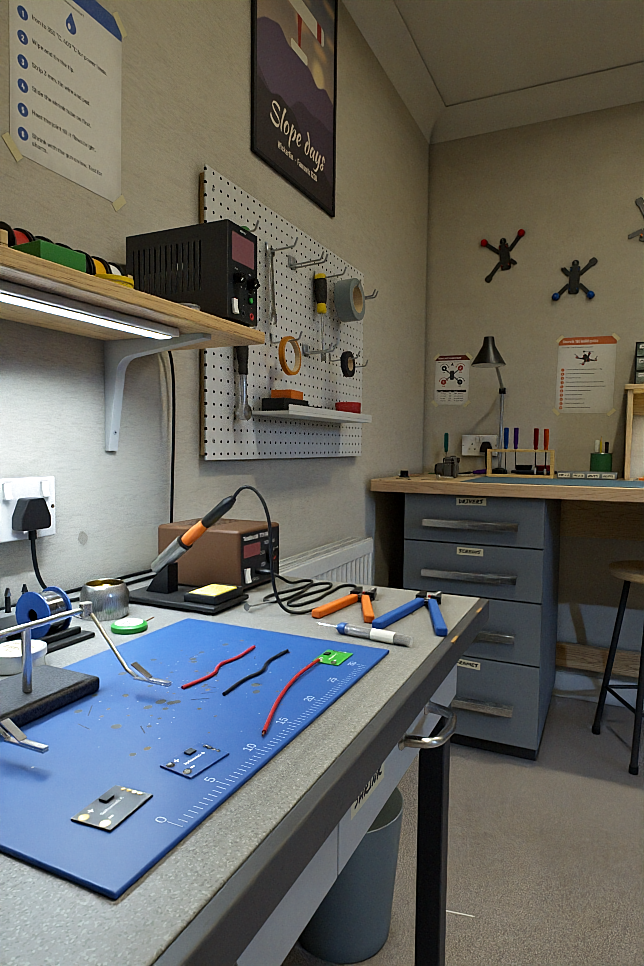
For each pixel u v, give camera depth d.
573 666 2.442
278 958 0.420
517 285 2.512
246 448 1.372
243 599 0.894
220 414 1.277
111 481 1.036
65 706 0.532
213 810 0.387
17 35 0.846
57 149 0.913
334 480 1.865
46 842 0.350
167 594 0.900
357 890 1.179
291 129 1.537
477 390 2.603
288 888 0.364
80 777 0.419
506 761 1.985
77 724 0.498
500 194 2.521
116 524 1.050
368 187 2.026
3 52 0.829
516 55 2.179
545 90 2.372
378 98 2.078
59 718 0.509
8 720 0.445
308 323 1.623
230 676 0.605
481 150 2.543
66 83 0.923
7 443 0.856
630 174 2.318
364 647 0.696
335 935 1.192
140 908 0.307
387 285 2.225
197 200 1.217
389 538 2.347
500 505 1.933
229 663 0.641
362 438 2.059
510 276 2.521
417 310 2.565
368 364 2.084
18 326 0.865
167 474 1.166
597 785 1.849
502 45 2.126
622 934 1.283
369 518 2.146
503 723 1.966
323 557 1.580
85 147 0.960
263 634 0.740
